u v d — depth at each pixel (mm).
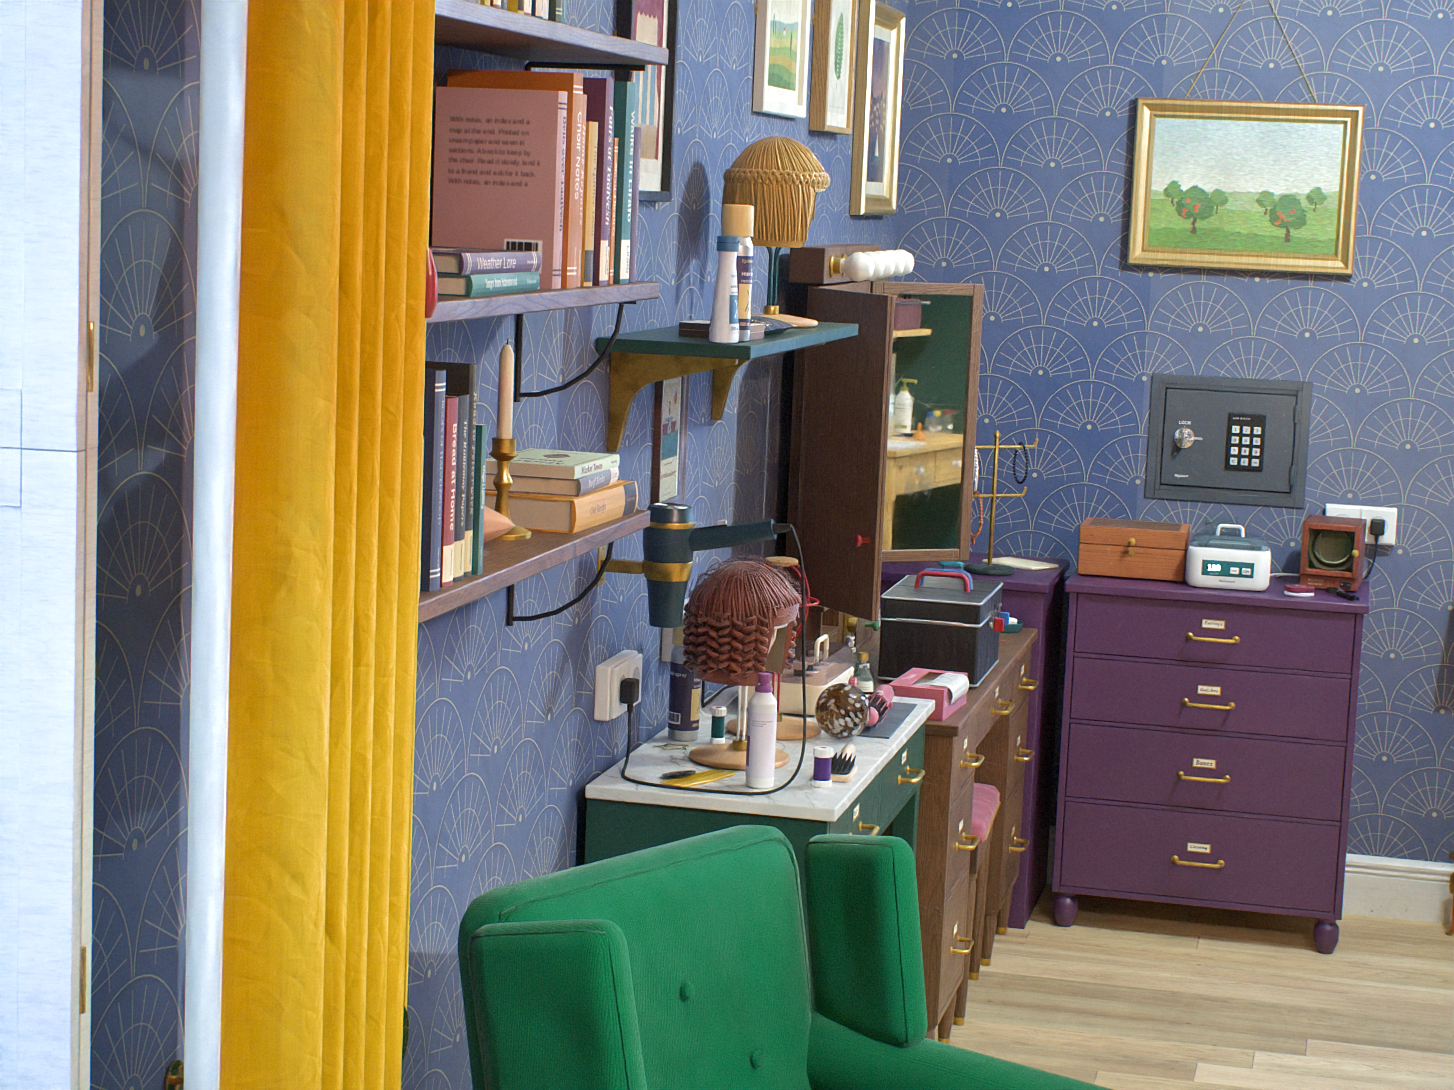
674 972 3495
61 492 2290
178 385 2793
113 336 2640
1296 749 6416
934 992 5313
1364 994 6149
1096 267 6832
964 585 5727
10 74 2260
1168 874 6523
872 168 6489
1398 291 6666
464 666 3770
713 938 3556
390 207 2539
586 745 4414
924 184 6910
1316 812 6422
